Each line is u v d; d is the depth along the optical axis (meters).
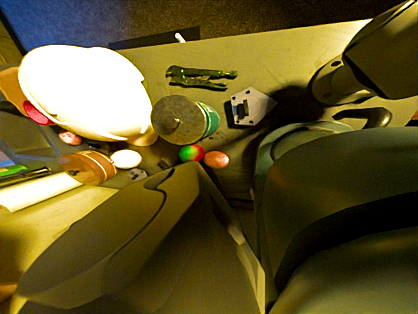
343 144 0.087
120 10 0.912
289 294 0.065
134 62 0.294
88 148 0.483
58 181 0.489
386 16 0.123
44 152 0.649
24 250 0.313
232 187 0.424
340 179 0.062
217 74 0.261
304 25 0.758
